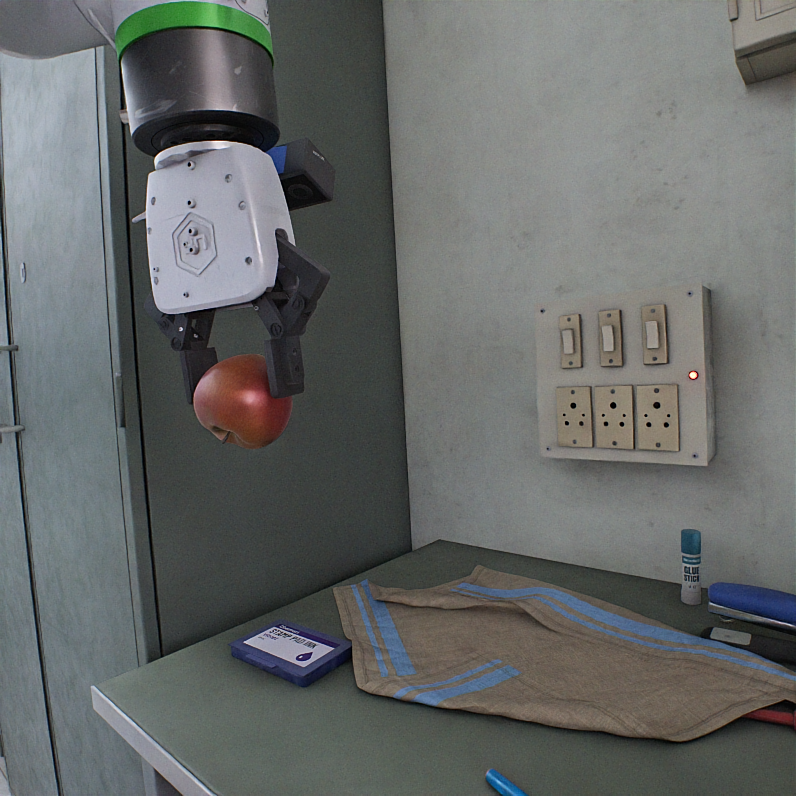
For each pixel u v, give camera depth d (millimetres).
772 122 575
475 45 809
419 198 899
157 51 322
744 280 607
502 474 833
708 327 614
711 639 513
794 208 570
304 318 369
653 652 507
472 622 600
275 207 361
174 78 324
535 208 767
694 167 631
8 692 1103
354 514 853
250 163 346
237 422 366
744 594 494
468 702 439
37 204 745
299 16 779
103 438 636
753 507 616
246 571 705
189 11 319
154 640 613
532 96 756
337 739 415
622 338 641
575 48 711
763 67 548
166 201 365
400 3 895
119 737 686
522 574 736
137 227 603
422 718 436
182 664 540
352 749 403
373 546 885
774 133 575
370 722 435
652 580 685
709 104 614
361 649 536
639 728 388
